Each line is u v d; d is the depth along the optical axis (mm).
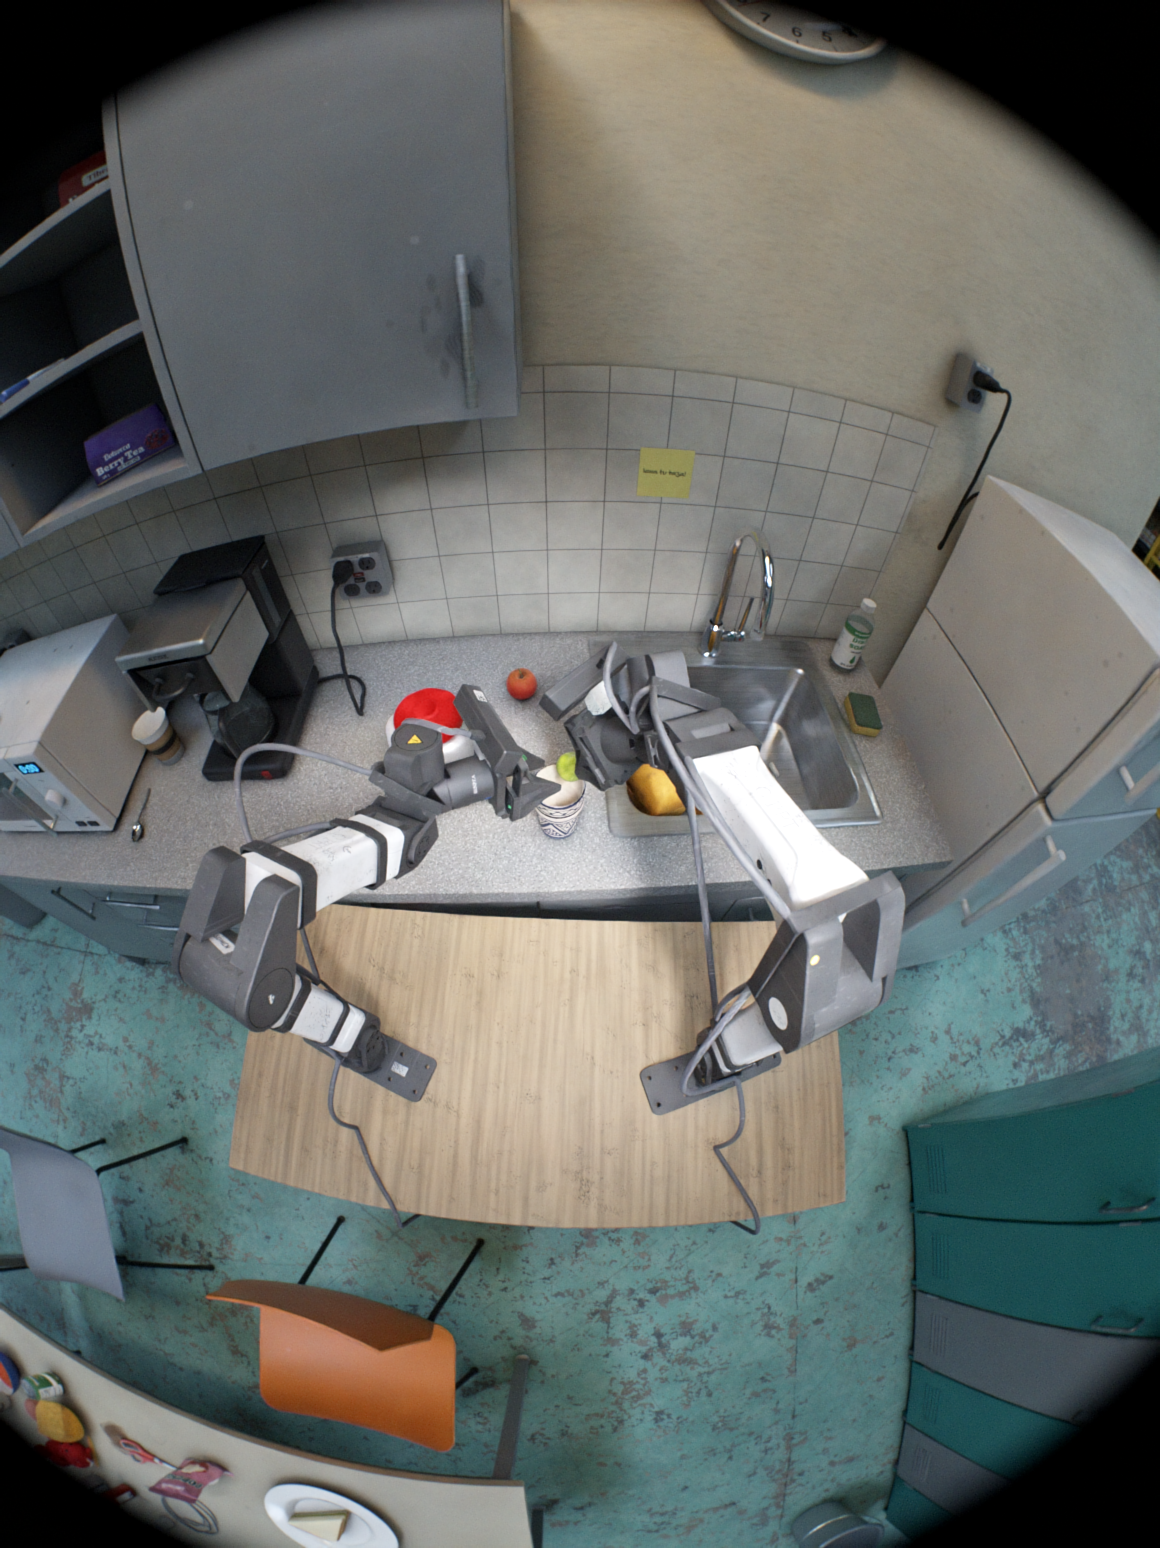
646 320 596
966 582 834
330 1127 609
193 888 356
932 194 277
